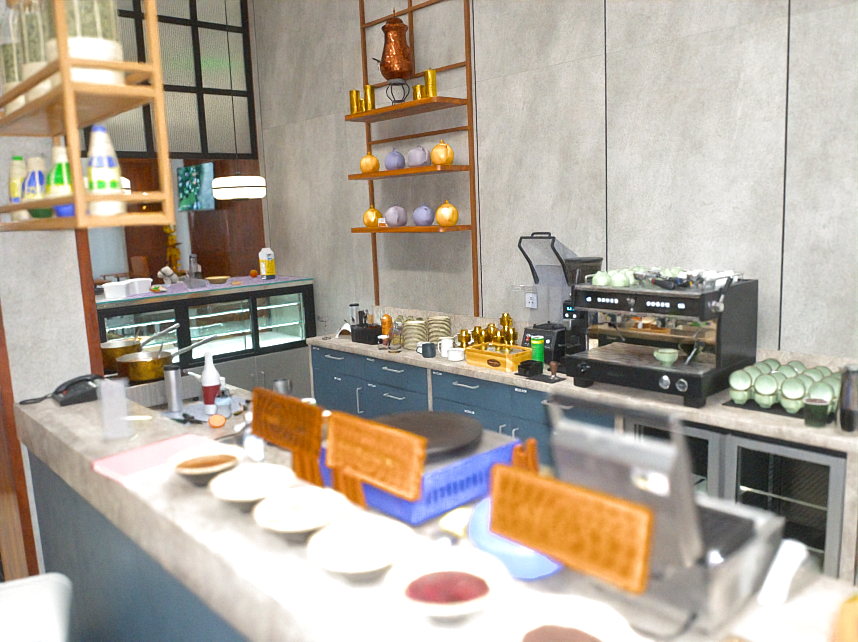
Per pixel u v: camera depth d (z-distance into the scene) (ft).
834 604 4.883
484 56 14.079
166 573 6.215
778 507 10.590
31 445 9.112
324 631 4.065
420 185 15.985
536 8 12.999
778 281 10.480
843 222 9.715
